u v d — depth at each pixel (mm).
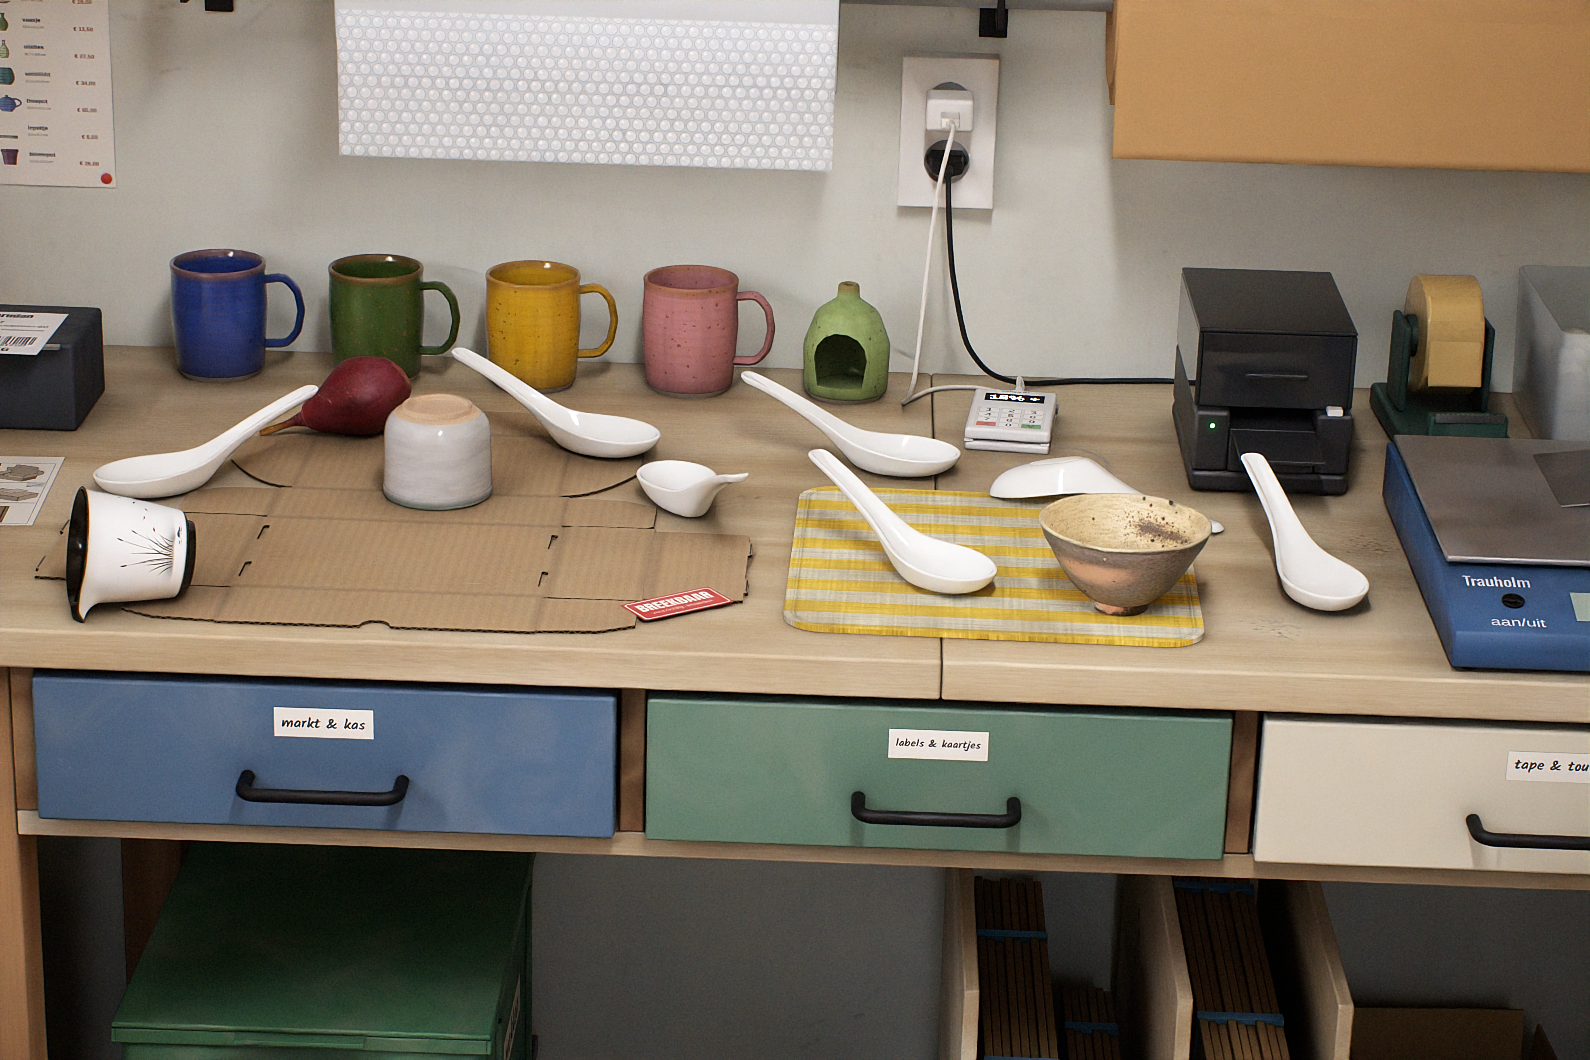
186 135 2980
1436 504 2562
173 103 2971
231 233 3009
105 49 2954
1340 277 2998
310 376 2970
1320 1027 2666
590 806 2446
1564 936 3209
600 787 2441
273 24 2945
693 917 3225
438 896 2861
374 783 2444
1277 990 2928
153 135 2981
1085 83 2945
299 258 3015
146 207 3003
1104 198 2979
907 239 2996
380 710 2425
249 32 2948
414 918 2822
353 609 2450
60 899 3234
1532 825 2433
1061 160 2969
